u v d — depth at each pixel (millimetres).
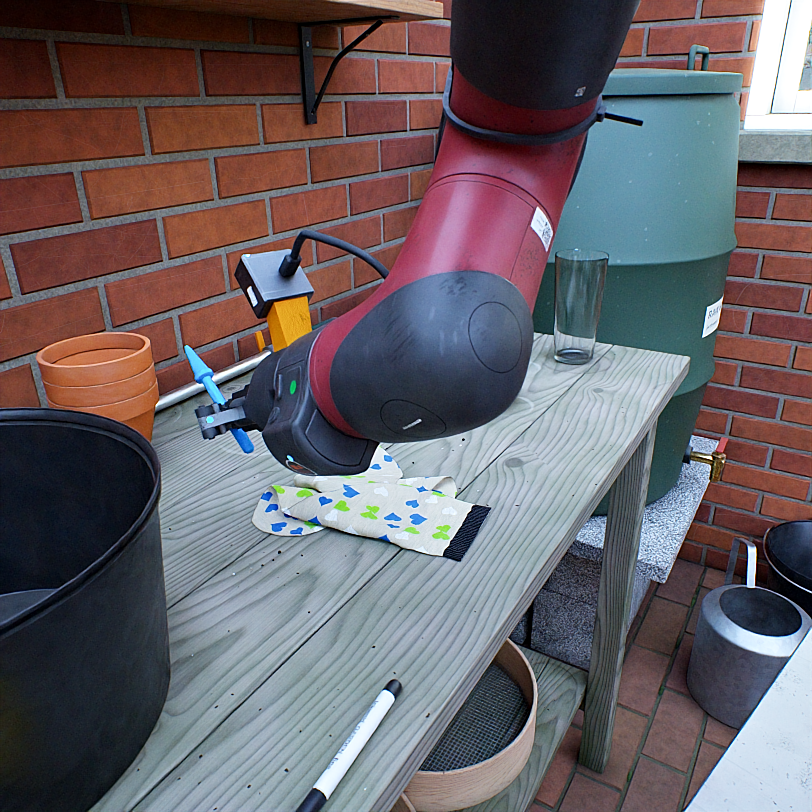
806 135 1453
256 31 1011
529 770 1166
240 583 588
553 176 398
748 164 1562
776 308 1639
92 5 799
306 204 1179
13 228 774
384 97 1309
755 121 1530
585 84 339
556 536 642
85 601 355
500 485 728
